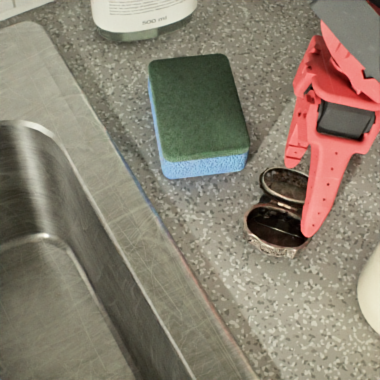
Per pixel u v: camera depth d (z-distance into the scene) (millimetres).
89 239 542
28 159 551
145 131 512
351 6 353
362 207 482
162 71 503
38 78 535
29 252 641
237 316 436
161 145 469
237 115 483
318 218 403
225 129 476
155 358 491
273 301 443
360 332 432
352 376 416
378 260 395
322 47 404
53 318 606
